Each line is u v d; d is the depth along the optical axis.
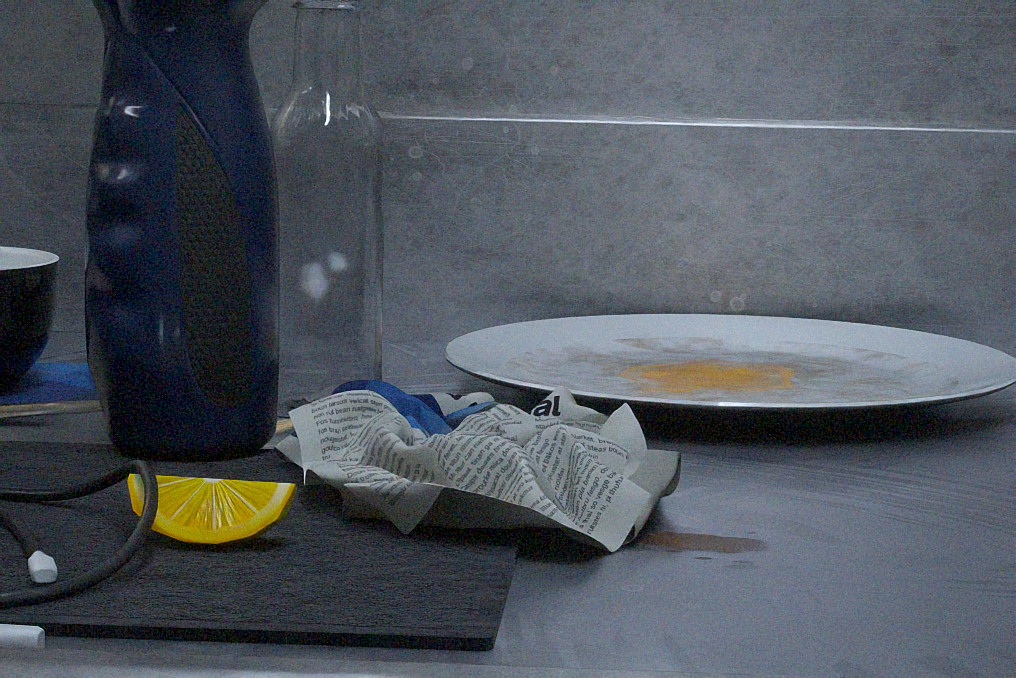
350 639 0.746
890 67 1.329
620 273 1.330
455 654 0.741
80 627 0.750
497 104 1.344
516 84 1.342
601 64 1.338
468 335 1.235
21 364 1.145
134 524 0.882
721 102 1.337
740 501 0.959
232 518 0.844
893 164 1.312
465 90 1.344
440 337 1.340
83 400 1.082
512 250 1.331
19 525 0.856
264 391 0.999
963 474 1.018
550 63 1.339
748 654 0.747
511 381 1.105
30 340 1.140
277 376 1.012
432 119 1.324
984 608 0.806
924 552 0.881
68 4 1.351
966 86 1.328
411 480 0.902
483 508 0.856
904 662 0.742
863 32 1.327
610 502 0.876
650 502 0.899
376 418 0.943
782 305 1.327
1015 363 1.181
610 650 0.748
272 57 1.348
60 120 1.336
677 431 1.099
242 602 0.779
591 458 0.884
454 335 1.340
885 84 1.330
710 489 0.980
